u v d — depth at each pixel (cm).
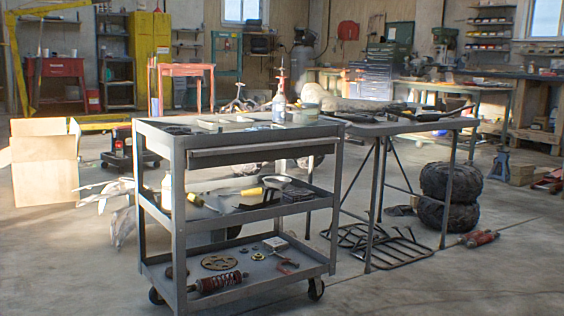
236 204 185.1
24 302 191.4
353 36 866.5
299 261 203.0
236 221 163.0
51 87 744.0
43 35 722.0
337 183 185.8
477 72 600.3
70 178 317.0
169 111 807.7
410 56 749.6
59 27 732.2
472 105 241.3
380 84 774.4
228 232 243.1
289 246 218.5
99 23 753.2
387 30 812.1
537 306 201.8
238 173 391.1
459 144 448.8
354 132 206.8
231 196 195.1
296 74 953.7
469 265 241.1
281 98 201.1
